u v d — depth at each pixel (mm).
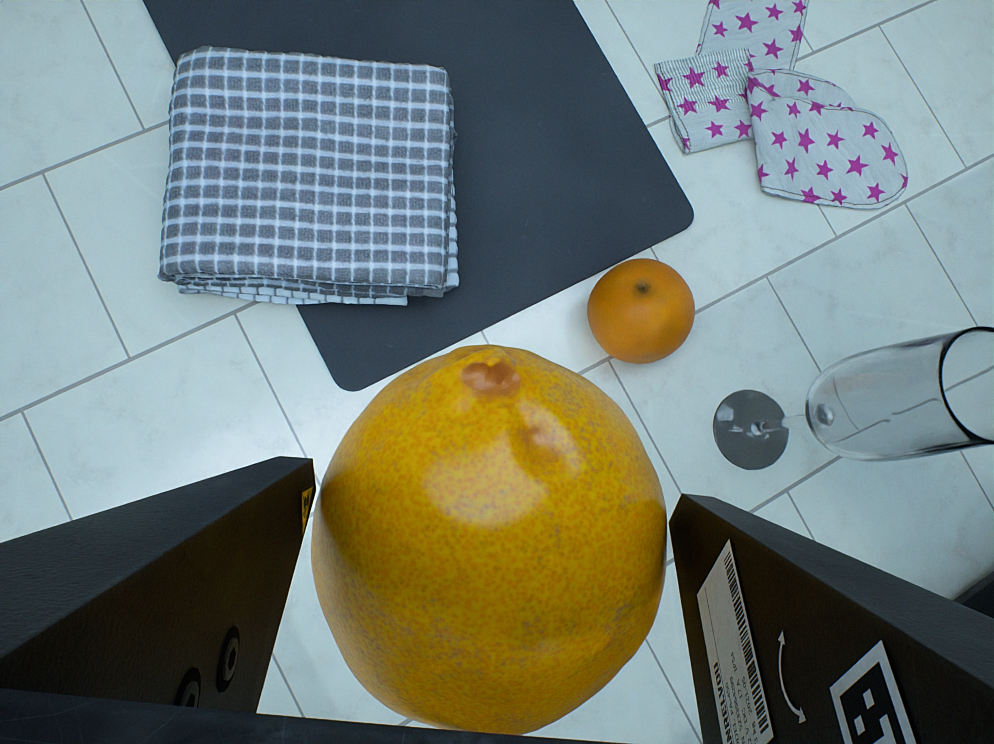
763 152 545
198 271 413
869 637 74
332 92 438
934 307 561
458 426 124
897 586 86
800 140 556
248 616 104
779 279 544
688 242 538
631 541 127
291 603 453
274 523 114
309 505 139
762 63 574
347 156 440
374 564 124
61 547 69
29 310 459
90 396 456
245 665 104
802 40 587
